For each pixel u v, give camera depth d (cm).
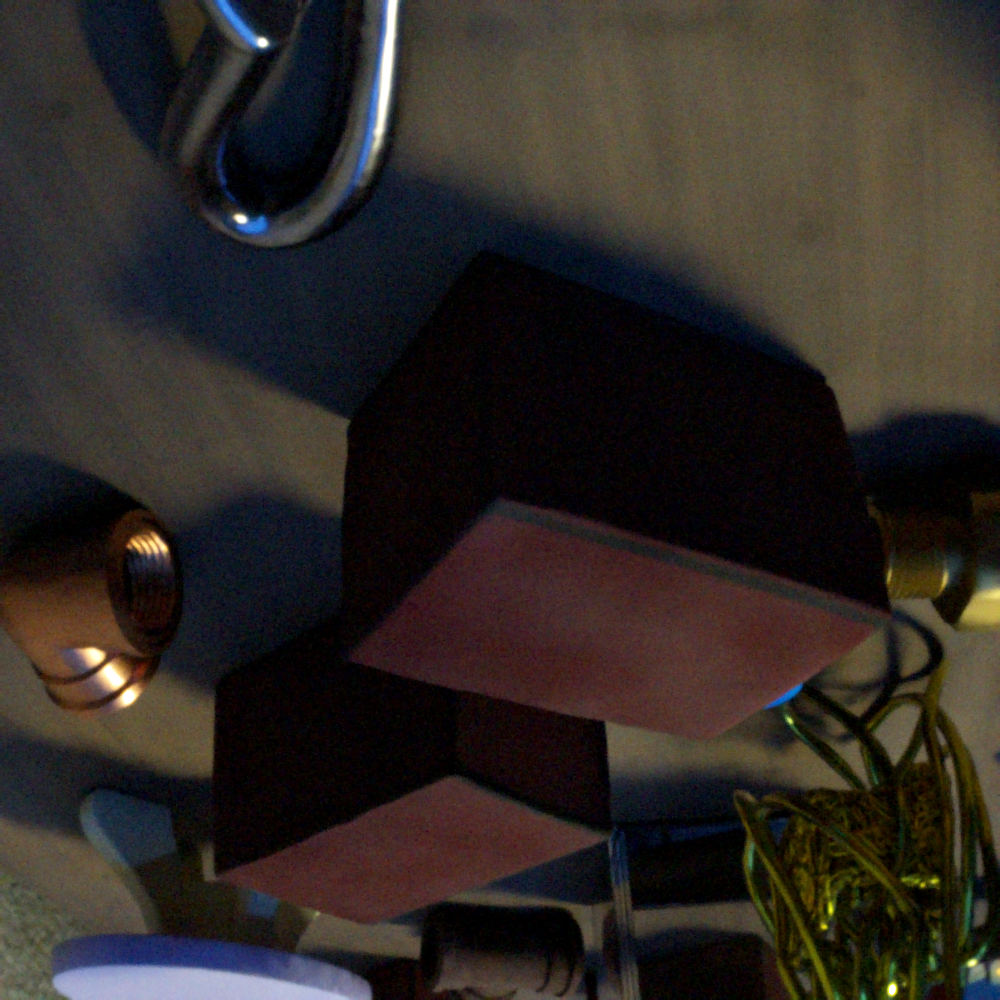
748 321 24.7
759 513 22.8
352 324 24.3
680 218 22.6
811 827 32.6
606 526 20.9
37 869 44.1
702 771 39.7
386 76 18.7
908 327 25.0
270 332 24.3
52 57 19.1
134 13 18.7
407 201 22.1
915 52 19.9
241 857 30.7
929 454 28.1
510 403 21.2
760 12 19.3
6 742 36.5
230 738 32.7
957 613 27.8
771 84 20.4
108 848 38.4
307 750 30.6
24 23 18.6
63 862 43.6
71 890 45.7
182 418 26.1
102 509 28.2
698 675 24.4
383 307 24.0
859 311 24.6
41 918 50.2
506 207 22.3
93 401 25.5
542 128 21.0
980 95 20.5
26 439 26.3
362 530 24.3
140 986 36.4
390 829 29.3
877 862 29.9
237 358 24.8
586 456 21.4
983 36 19.6
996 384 26.4
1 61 19.1
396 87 19.0
